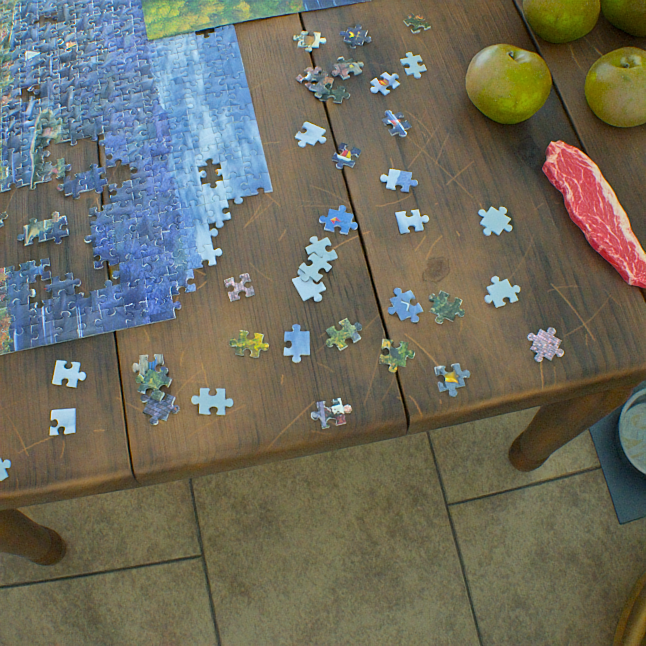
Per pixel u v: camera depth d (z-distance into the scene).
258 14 0.682
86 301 0.566
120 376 0.549
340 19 0.684
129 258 0.580
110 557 1.220
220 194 0.603
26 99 0.647
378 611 1.190
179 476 0.538
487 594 1.200
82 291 0.572
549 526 1.244
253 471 1.282
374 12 0.688
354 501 1.263
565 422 0.994
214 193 0.604
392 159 0.620
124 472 0.519
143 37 0.673
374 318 0.563
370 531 1.243
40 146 0.624
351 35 0.673
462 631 1.176
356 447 1.300
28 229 0.591
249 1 0.689
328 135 0.629
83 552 1.223
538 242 0.590
